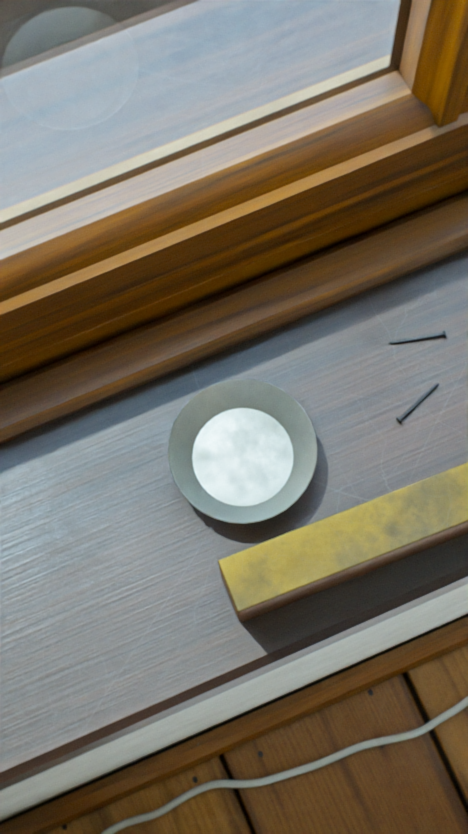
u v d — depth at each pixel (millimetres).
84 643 561
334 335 595
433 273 602
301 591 538
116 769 995
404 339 592
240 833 990
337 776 999
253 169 519
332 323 596
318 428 584
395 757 1002
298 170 525
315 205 549
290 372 591
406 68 517
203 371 592
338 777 999
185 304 592
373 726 1008
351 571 539
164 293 570
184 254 539
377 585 565
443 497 532
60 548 572
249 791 998
